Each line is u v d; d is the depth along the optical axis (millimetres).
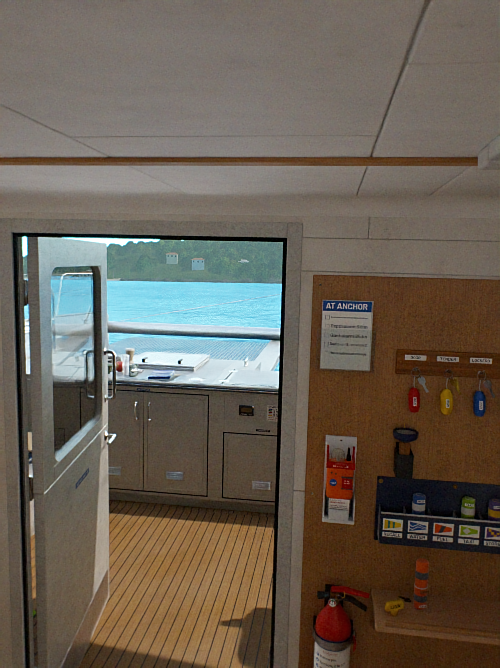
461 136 841
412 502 1702
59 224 1786
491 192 1464
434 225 1631
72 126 838
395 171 1171
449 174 1193
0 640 2012
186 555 3461
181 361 4517
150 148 991
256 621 2844
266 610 2936
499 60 528
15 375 1874
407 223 1641
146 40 500
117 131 864
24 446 1948
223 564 3369
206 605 2965
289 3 422
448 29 461
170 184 1463
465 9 425
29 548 2010
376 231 1656
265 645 2668
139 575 3230
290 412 1755
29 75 606
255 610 2933
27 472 1975
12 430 1898
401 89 622
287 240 1692
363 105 689
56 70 587
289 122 782
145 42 505
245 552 3514
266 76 590
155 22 462
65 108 737
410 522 1681
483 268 1627
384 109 705
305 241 1689
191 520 3927
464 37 477
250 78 597
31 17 458
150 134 879
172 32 481
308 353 1729
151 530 3768
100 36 494
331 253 1682
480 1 411
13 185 1566
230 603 2988
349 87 620
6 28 482
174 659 2560
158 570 3287
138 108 728
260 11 437
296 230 1684
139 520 3908
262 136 875
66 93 669
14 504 1931
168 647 2638
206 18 452
